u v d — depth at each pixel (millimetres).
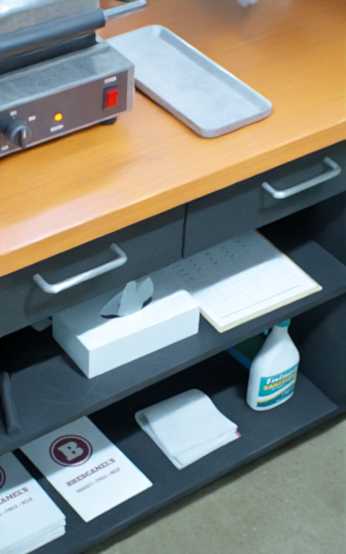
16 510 2267
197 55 2034
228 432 2478
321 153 2036
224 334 2215
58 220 1720
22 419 2038
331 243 2385
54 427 2042
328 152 2046
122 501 2353
